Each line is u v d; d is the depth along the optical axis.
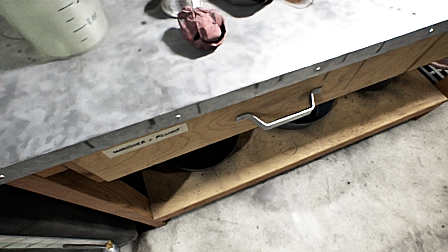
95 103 0.273
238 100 0.305
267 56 0.305
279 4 0.355
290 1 0.357
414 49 0.422
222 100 0.290
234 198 1.097
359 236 1.017
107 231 0.711
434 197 1.092
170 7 0.332
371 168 1.160
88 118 0.263
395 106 1.073
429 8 0.348
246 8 0.351
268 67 0.296
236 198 1.097
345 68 0.380
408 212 1.062
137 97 0.276
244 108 0.364
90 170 0.342
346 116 1.050
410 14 0.342
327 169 1.159
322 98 0.451
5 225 0.391
